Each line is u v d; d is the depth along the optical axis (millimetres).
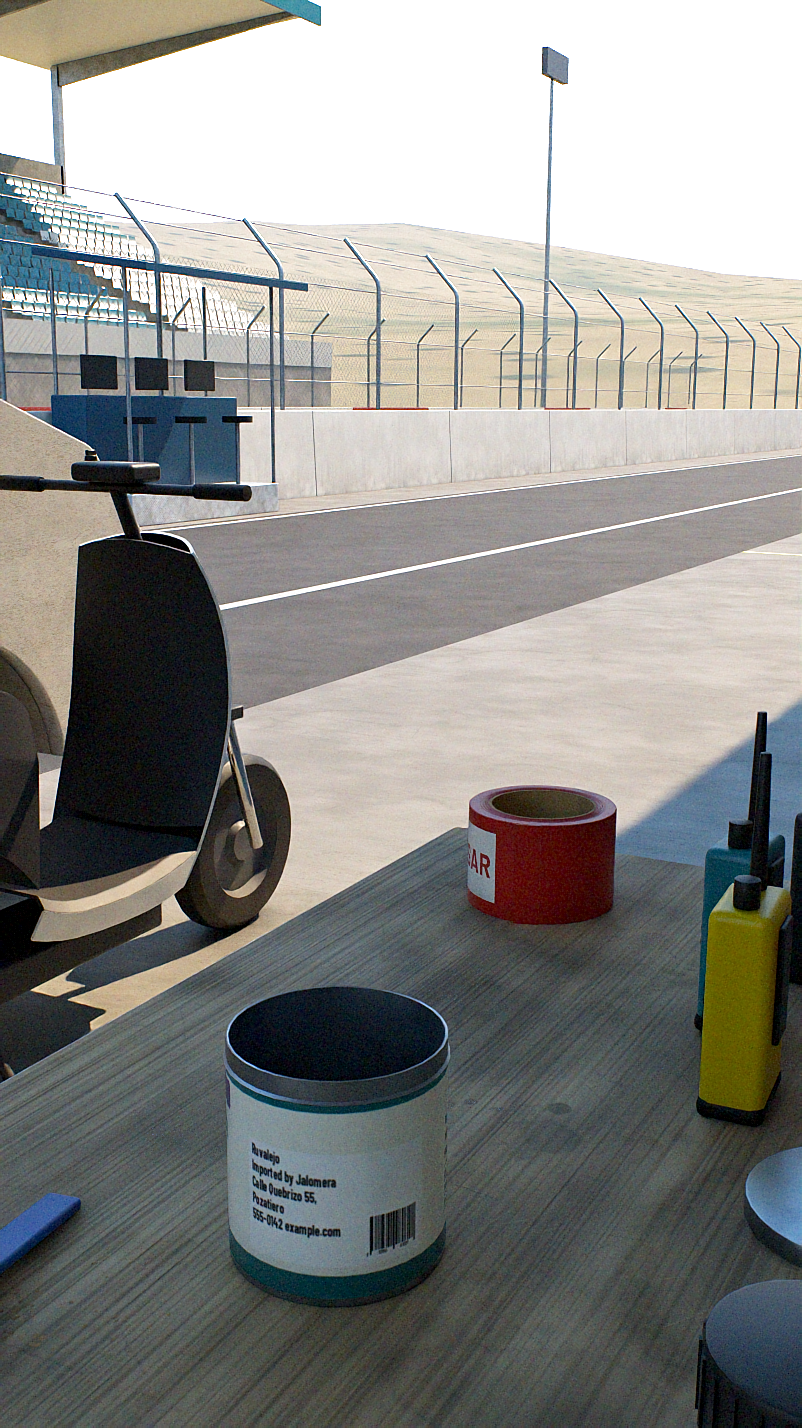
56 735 3445
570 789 1101
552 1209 661
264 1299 594
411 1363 555
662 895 1086
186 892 3204
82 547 2993
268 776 3394
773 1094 760
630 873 1136
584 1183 684
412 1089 579
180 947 3262
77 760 3081
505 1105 759
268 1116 577
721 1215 658
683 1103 763
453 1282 606
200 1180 684
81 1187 677
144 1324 577
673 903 1068
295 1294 589
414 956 963
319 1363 554
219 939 3312
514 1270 615
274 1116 575
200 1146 715
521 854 1012
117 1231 641
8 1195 670
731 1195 674
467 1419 524
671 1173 693
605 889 1041
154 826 3052
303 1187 577
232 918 3324
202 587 2885
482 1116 747
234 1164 601
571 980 924
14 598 3246
